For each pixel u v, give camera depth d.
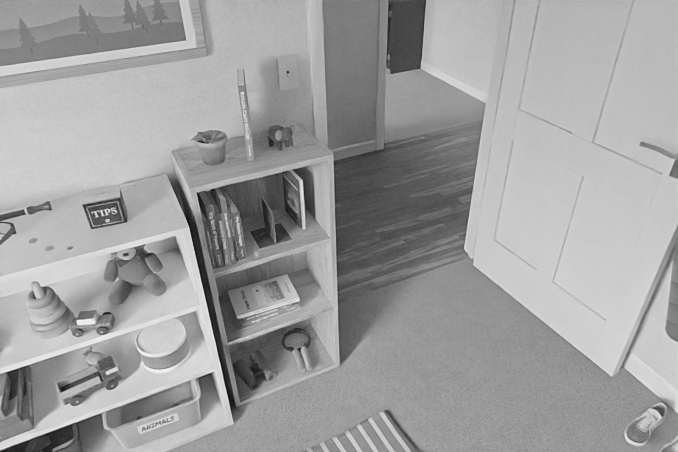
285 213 1.983
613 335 2.100
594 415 2.034
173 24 1.519
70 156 1.592
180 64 1.596
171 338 1.813
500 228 2.521
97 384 1.727
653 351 2.077
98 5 1.412
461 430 1.990
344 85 3.509
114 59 1.498
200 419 2.025
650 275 1.872
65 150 1.577
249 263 1.748
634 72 1.713
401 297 2.595
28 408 1.642
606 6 1.714
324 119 1.908
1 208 1.581
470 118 4.345
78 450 1.828
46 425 1.649
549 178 2.161
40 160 1.560
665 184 1.721
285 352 2.293
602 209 1.981
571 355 2.278
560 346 2.321
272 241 1.835
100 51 1.472
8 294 1.705
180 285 1.732
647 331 2.078
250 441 1.966
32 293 1.522
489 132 2.421
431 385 2.161
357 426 1.999
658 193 1.752
